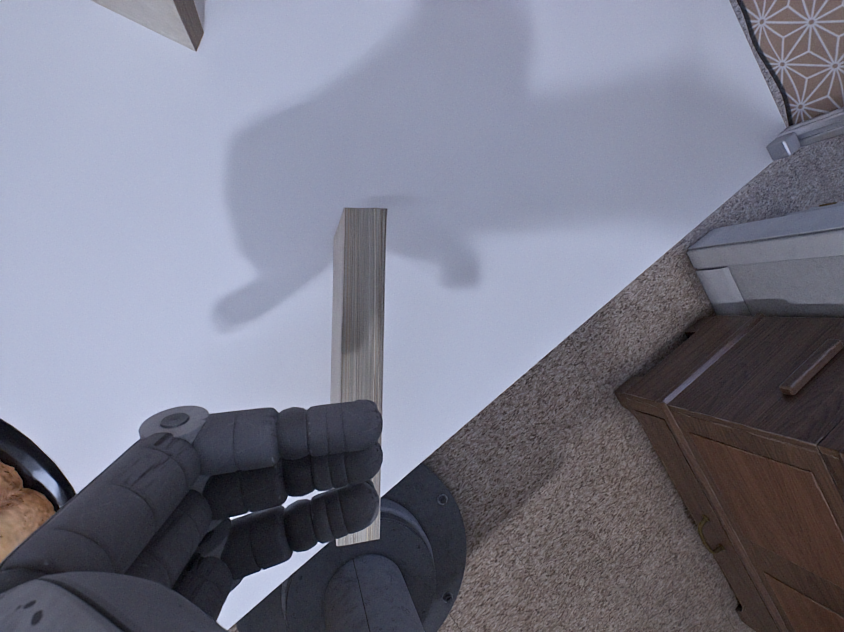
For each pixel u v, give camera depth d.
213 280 0.302
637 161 0.409
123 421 0.287
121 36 0.284
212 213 0.301
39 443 0.274
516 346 0.374
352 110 0.329
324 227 0.324
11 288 0.269
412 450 0.347
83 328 0.280
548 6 0.378
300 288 0.320
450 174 0.353
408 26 0.341
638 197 0.410
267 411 0.124
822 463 0.789
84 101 0.279
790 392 0.897
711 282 1.336
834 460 0.764
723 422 0.947
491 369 0.367
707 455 1.057
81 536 0.083
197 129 0.298
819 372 0.916
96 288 0.282
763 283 1.210
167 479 0.103
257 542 0.132
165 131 0.292
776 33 0.429
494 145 0.365
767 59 0.449
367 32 0.331
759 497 0.985
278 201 0.314
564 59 0.383
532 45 0.374
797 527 0.937
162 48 0.291
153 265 0.291
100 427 0.284
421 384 0.348
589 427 1.254
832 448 0.756
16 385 0.270
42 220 0.273
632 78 0.405
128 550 0.089
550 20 0.379
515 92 0.370
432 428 0.352
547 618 1.221
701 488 1.170
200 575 0.122
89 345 0.281
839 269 1.031
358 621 0.743
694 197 0.430
